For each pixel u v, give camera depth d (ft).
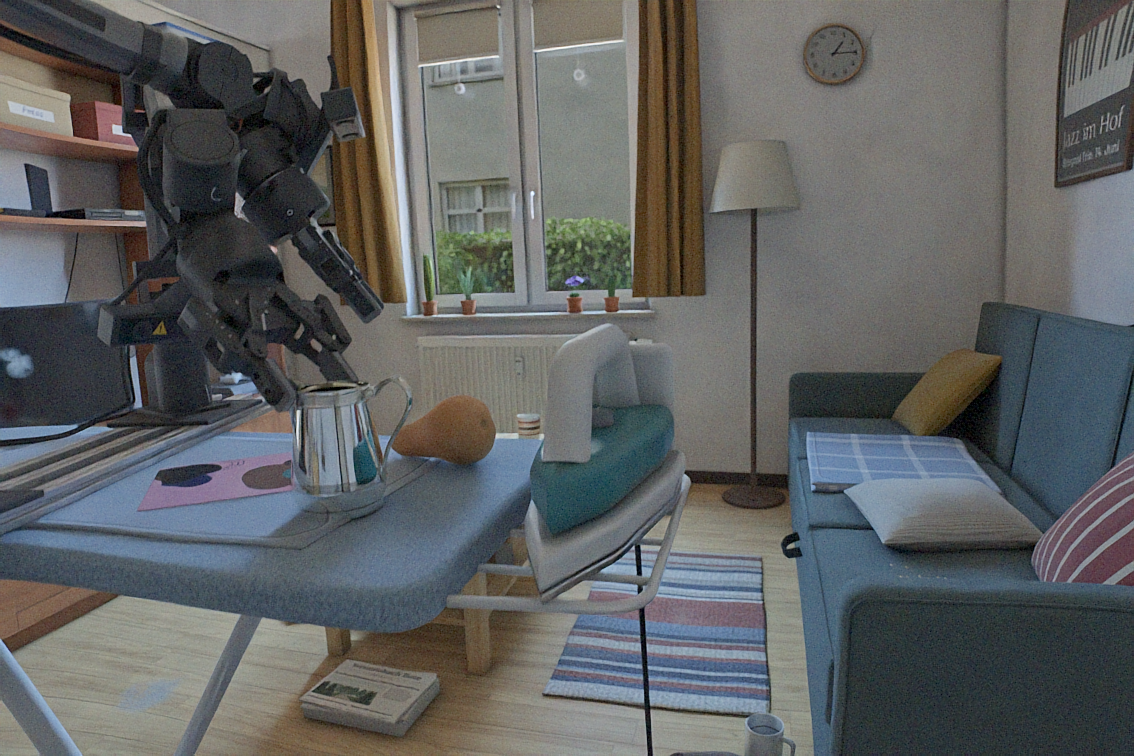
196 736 2.522
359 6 11.137
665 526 9.537
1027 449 6.612
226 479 2.159
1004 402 7.384
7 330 7.028
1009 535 4.828
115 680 6.124
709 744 5.166
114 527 1.742
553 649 6.582
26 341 7.223
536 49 11.185
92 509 1.889
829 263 10.349
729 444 11.160
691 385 11.161
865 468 6.780
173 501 1.951
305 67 11.971
